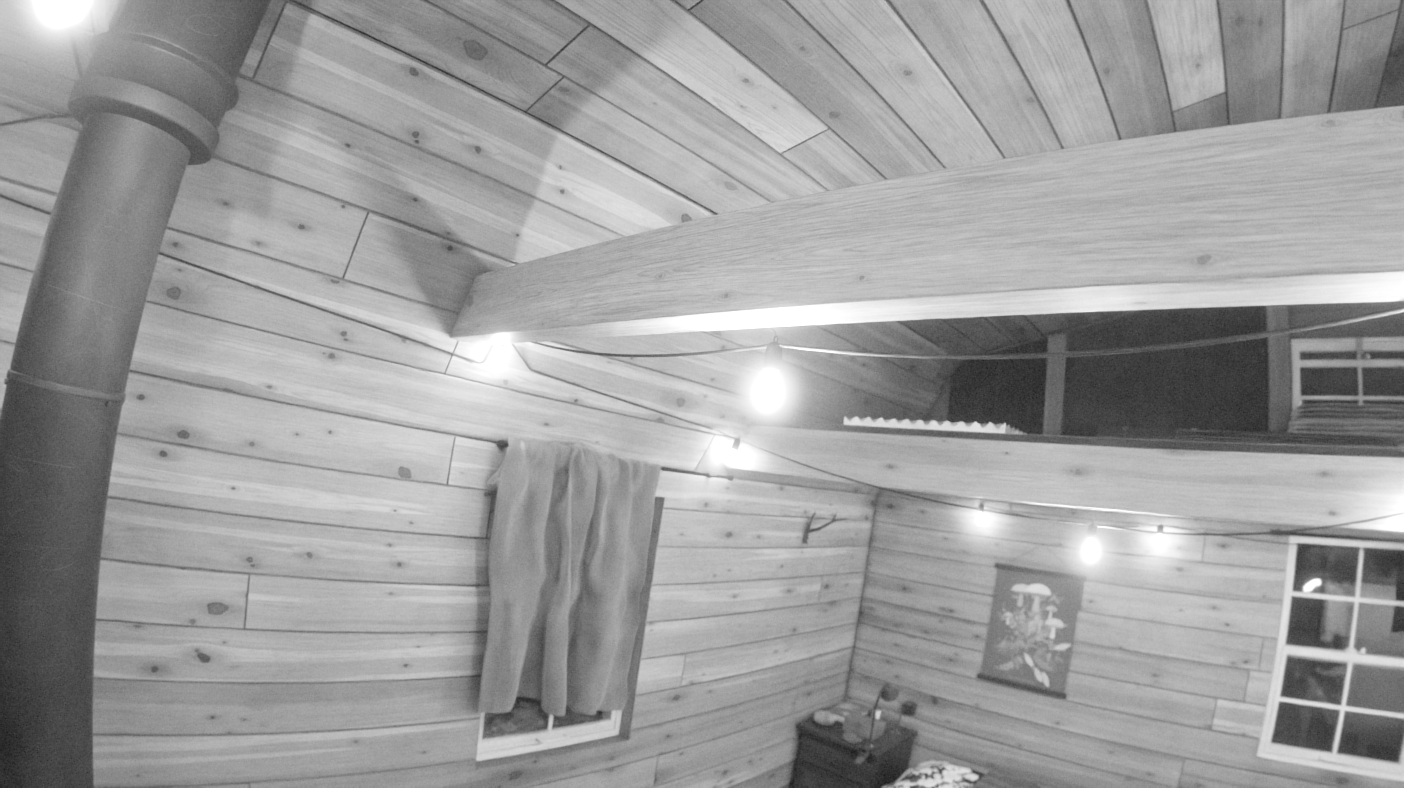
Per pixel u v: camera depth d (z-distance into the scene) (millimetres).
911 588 3016
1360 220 367
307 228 1186
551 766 1817
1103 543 2427
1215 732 1889
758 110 1379
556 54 1191
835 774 2598
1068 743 2288
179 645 1104
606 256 1091
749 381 2236
